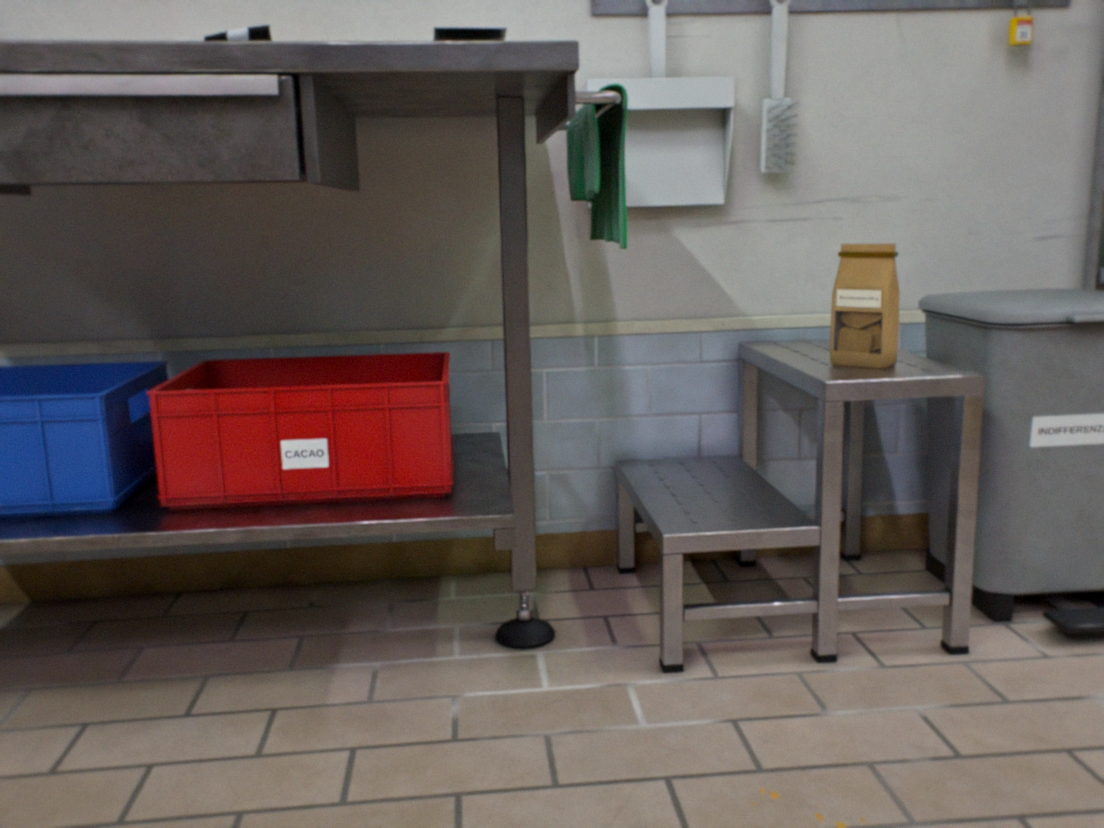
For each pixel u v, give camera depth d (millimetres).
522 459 1564
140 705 1454
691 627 1664
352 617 1744
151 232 1759
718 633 1638
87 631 1721
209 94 1134
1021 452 1588
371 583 1902
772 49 1754
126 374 1623
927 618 1678
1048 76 1854
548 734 1338
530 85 1328
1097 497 1621
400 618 1734
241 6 1700
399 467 1396
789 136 1791
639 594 1811
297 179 1192
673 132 1780
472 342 1846
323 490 1389
